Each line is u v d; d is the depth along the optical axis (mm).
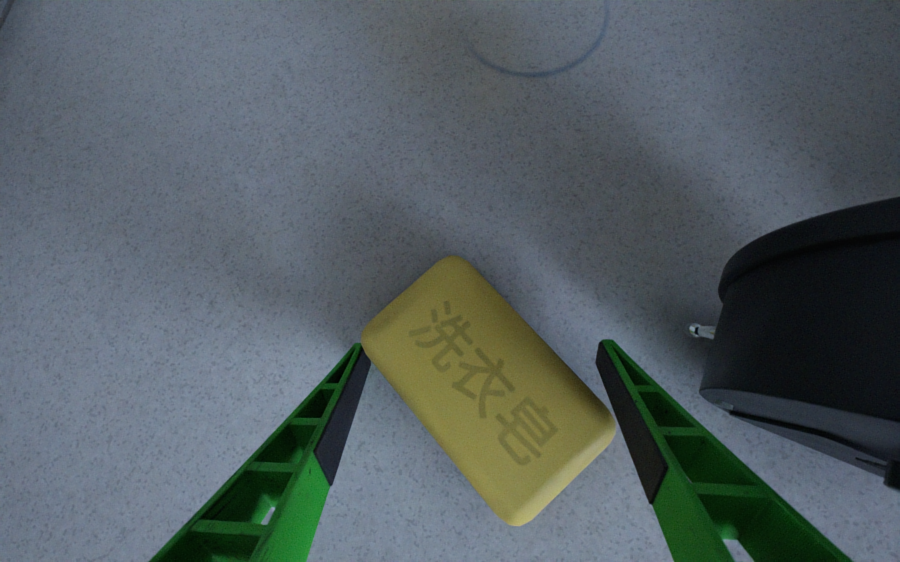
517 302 154
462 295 126
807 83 164
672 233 155
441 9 189
